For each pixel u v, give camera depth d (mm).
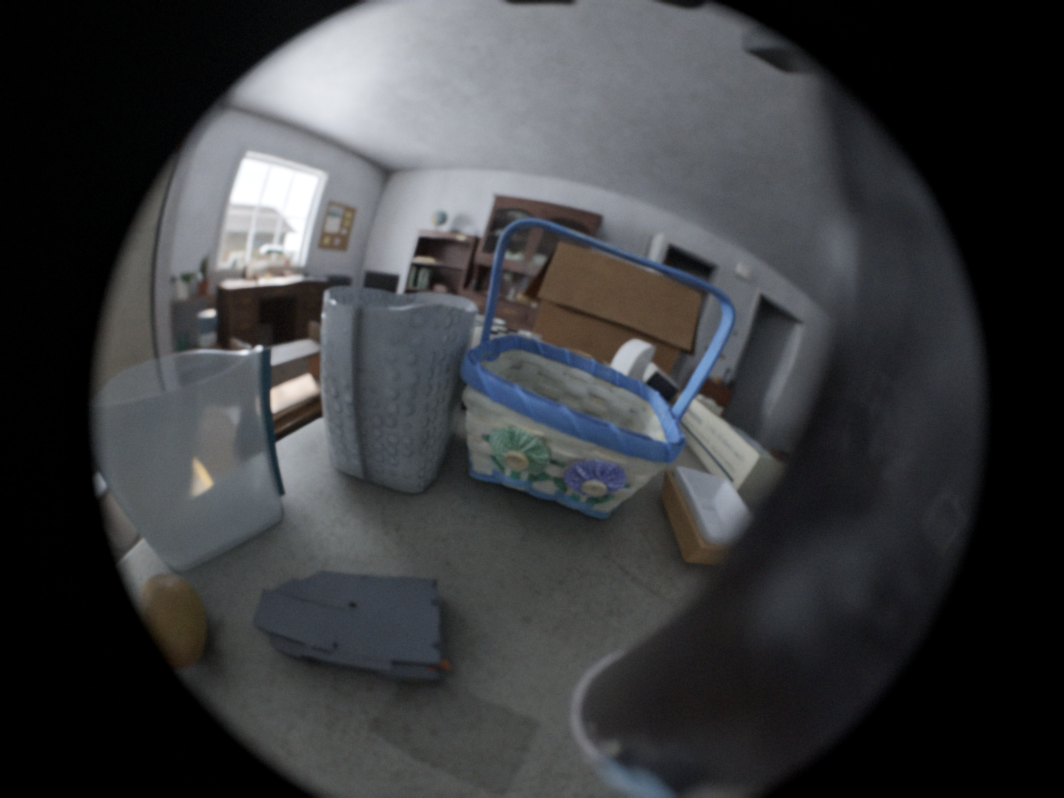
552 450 182
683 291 882
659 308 891
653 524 248
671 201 1924
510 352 288
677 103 653
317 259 2091
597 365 293
